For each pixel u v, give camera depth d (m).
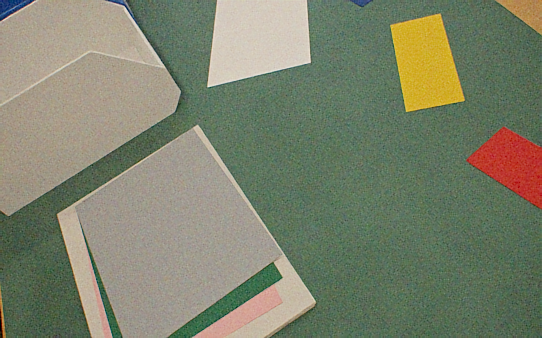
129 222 0.424
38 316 0.405
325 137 0.425
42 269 0.433
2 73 0.538
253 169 0.428
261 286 0.354
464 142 0.381
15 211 0.486
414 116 0.410
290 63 0.492
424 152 0.387
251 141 0.448
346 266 0.351
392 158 0.392
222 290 0.360
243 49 0.527
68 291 0.411
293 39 0.512
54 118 0.446
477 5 0.462
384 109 0.423
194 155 0.447
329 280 0.349
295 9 0.540
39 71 0.555
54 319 0.399
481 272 0.321
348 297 0.338
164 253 0.395
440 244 0.340
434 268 0.332
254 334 0.336
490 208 0.344
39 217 0.472
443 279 0.326
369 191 0.381
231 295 0.357
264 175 0.420
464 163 0.371
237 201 0.403
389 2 0.502
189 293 0.367
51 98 0.433
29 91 0.420
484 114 0.390
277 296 0.347
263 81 0.489
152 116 0.493
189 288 0.369
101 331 0.373
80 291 0.400
